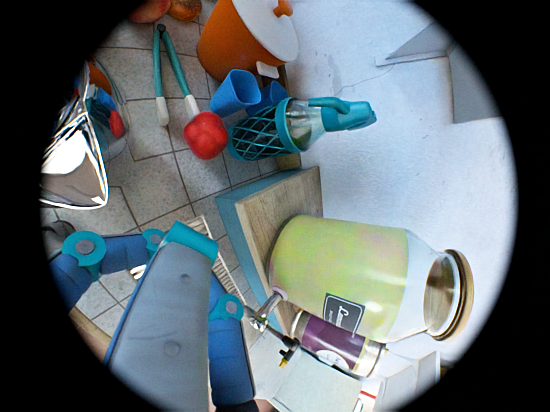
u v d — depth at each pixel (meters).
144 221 0.180
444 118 0.162
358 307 0.127
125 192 0.155
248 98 0.242
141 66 0.133
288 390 0.755
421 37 0.098
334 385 0.727
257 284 0.328
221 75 0.227
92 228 0.118
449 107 0.148
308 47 0.252
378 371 0.568
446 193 0.203
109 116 0.051
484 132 0.119
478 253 0.172
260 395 0.531
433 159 0.202
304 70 0.287
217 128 0.198
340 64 0.236
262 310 0.174
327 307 0.151
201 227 0.290
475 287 0.180
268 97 0.254
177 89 0.191
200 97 0.228
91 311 0.099
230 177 0.309
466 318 0.065
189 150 0.231
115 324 0.124
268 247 0.228
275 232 0.240
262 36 0.142
